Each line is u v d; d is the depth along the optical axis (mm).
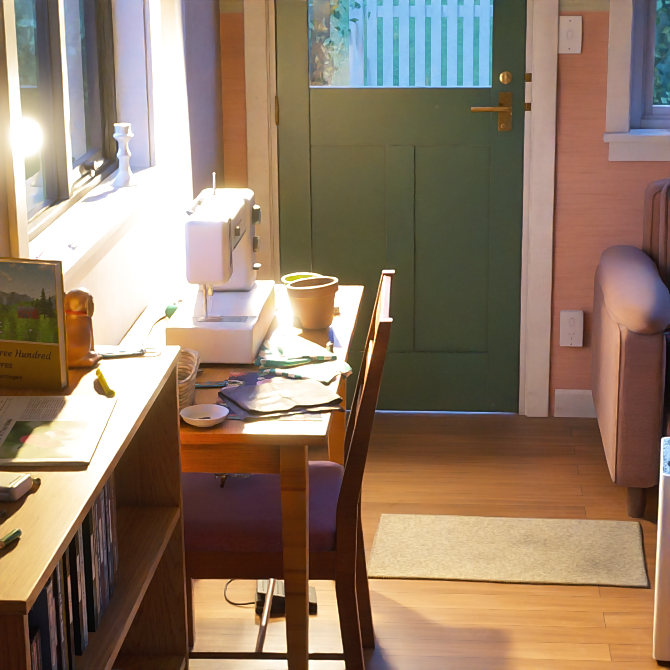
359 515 3692
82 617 2309
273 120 5182
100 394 2538
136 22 3919
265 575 3317
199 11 4723
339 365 3358
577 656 3731
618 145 5105
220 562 3313
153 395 2549
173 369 2779
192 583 3766
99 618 2401
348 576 3306
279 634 3855
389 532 4425
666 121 5162
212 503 3431
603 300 4772
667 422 4416
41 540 1985
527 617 3928
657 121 5164
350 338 3568
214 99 5019
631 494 4502
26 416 2418
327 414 3066
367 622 3762
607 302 4555
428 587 4098
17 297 2533
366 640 3774
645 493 4506
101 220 3401
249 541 3288
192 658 3378
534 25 5038
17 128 2774
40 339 2541
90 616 2372
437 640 3816
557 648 3771
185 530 3303
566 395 5337
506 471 4880
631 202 5163
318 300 3590
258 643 3416
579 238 5206
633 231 5187
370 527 4476
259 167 5208
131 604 2468
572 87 5081
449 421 5327
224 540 3290
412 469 4905
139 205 3639
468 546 4328
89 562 2349
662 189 4861
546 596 4040
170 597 2894
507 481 4800
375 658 3732
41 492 2139
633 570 4169
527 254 5235
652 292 4455
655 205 4948
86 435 2334
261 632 3463
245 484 3535
